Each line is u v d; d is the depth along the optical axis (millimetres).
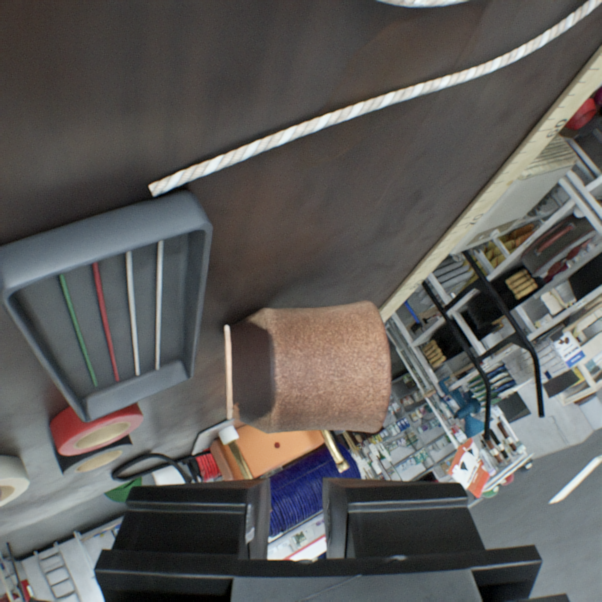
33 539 6474
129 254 180
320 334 282
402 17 148
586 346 5601
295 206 224
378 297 444
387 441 10437
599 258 2594
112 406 292
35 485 426
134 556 80
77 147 131
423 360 3012
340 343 280
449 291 2963
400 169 244
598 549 3924
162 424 457
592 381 5354
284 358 273
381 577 76
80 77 112
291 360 273
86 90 117
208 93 139
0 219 138
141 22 108
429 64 177
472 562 77
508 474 4679
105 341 239
